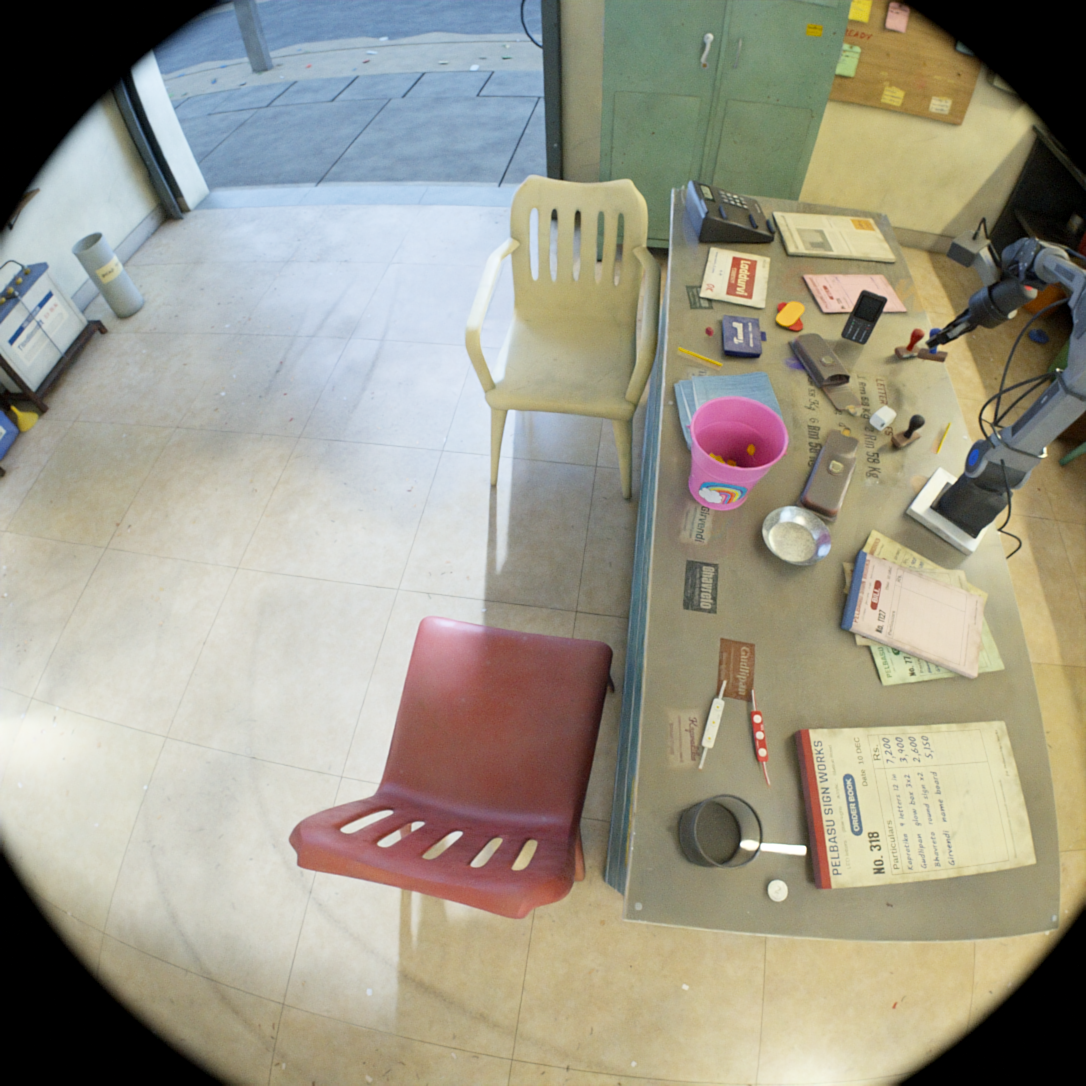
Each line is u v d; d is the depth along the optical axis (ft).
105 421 7.457
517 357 5.783
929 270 8.940
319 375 7.746
